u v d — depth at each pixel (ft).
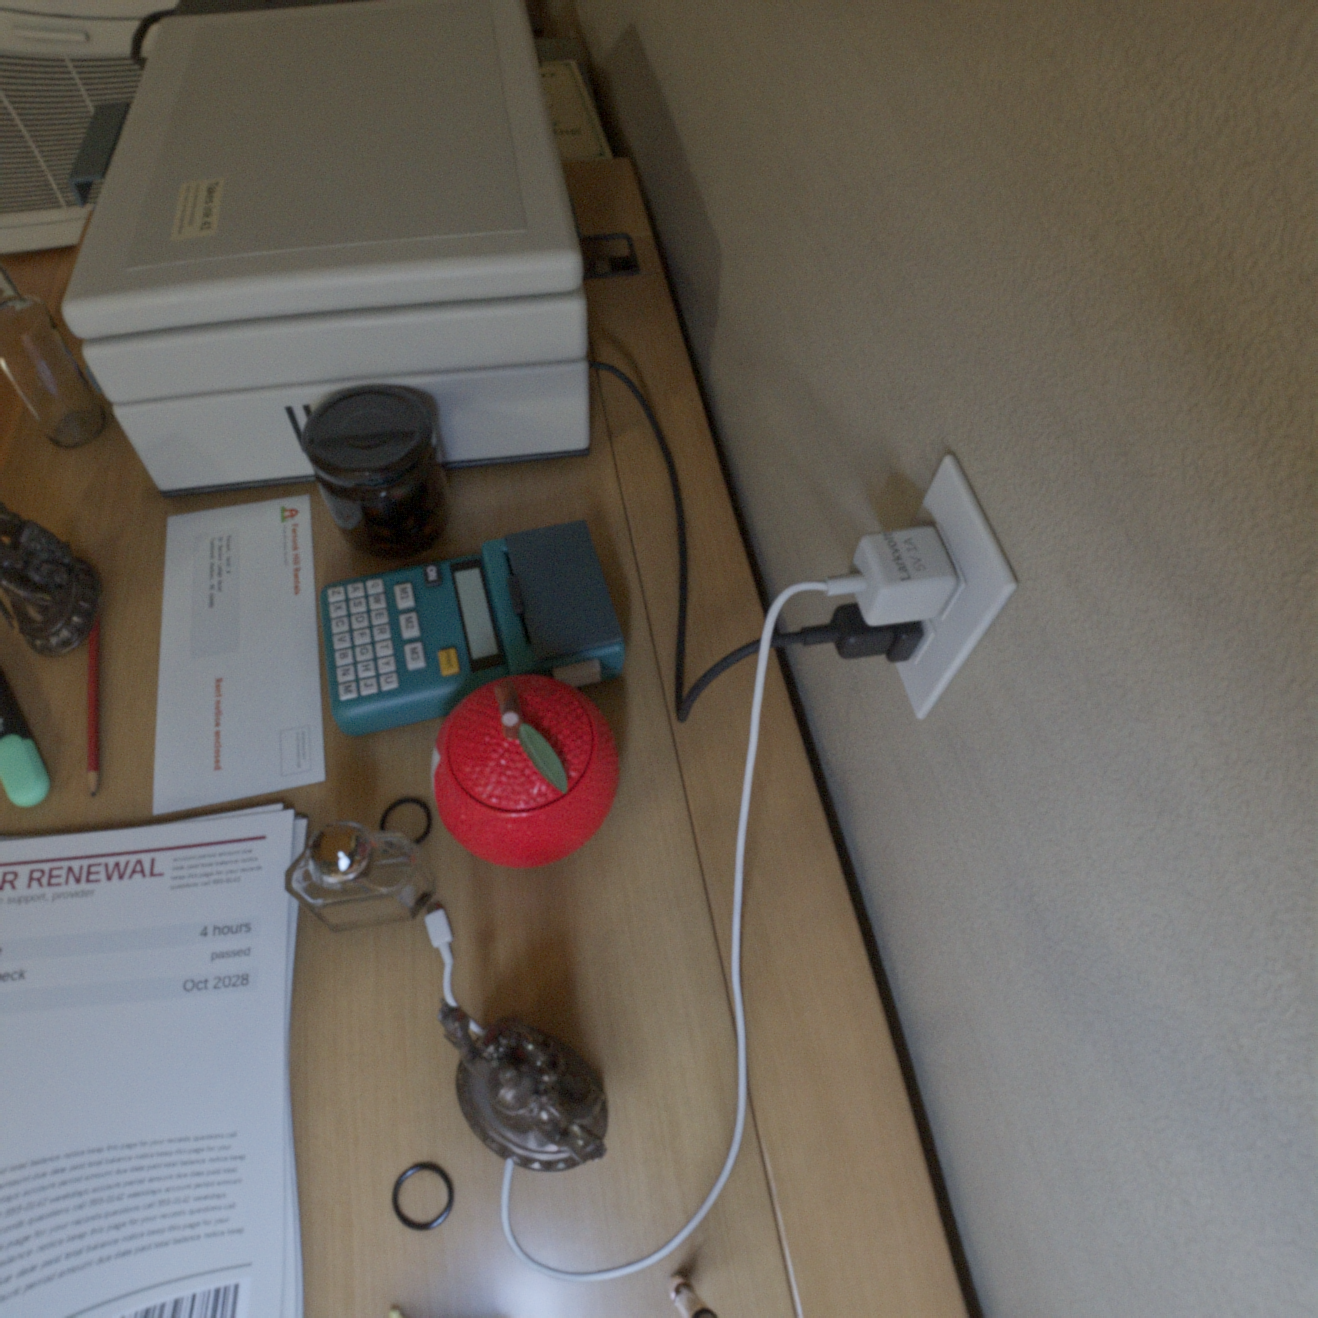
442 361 1.964
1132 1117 0.961
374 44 2.300
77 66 5.598
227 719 1.869
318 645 1.979
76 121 5.858
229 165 1.957
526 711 1.536
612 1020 1.576
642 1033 1.566
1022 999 1.202
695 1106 1.505
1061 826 1.065
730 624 2.046
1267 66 0.645
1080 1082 1.067
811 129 1.566
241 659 1.949
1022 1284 1.267
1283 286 0.649
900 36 1.188
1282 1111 0.750
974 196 1.076
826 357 1.638
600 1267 1.365
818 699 1.928
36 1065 1.453
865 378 1.475
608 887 1.704
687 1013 1.587
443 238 1.820
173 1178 1.373
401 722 1.830
